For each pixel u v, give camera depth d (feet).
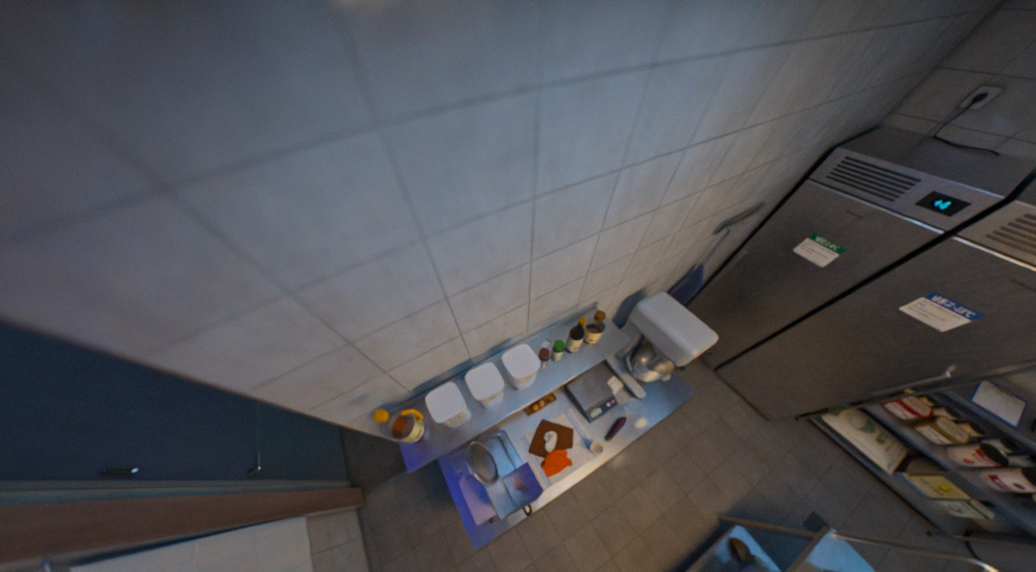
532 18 1.042
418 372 2.919
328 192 1.172
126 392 3.278
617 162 1.967
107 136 0.725
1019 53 3.225
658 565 5.752
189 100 0.761
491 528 4.163
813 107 2.809
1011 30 3.202
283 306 1.484
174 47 0.676
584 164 1.824
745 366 7.213
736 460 6.860
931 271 3.650
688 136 2.132
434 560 6.103
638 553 5.914
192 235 1.018
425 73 1.018
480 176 1.509
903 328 4.164
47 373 2.642
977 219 3.237
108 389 3.105
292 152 0.995
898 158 3.612
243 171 0.959
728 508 6.257
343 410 2.710
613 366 5.511
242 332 1.464
